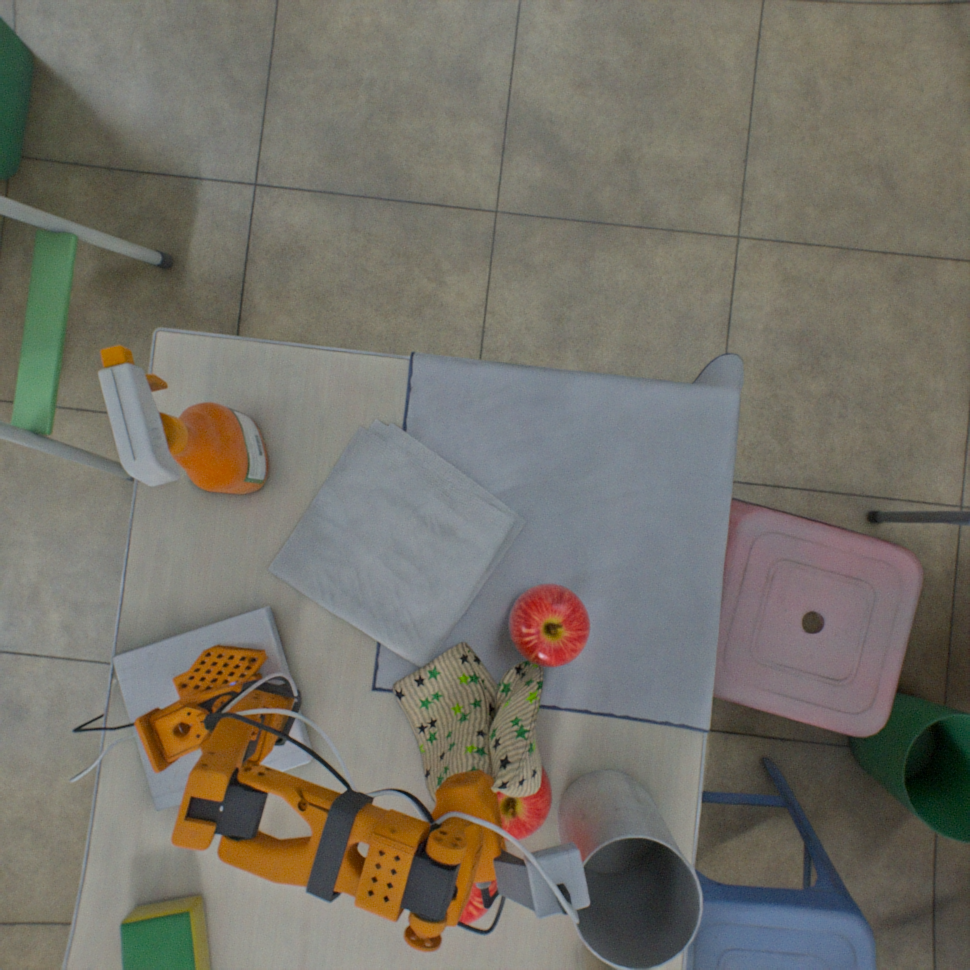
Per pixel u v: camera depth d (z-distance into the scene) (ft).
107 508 4.719
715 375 2.512
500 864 1.593
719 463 2.354
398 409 2.371
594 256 4.783
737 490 4.726
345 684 2.337
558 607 2.113
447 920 1.494
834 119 4.818
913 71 4.830
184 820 1.464
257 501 2.359
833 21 4.843
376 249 4.784
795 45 4.837
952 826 4.077
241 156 4.807
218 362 2.376
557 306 4.771
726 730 4.668
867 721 3.211
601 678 2.336
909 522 4.278
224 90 4.824
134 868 2.315
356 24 4.841
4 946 4.618
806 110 4.821
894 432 4.741
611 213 4.792
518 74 4.829
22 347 3.873
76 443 4.735
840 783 4.656
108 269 4.778
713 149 4.811
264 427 2.368
